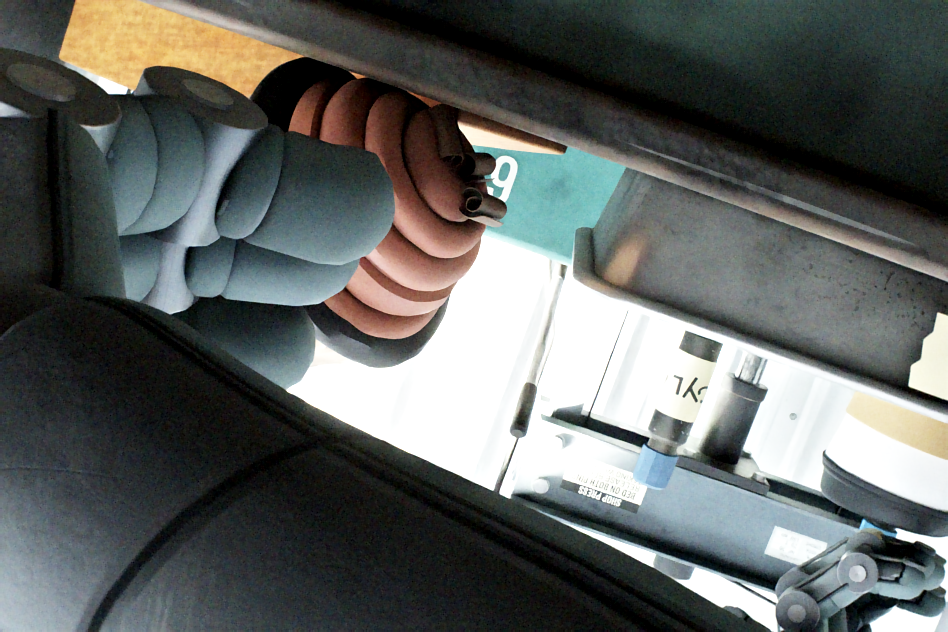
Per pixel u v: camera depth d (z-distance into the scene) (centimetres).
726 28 27.4
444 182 25.7
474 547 7.5
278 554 7.3
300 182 14.7
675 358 66.2
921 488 52.5
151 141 13.2
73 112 12.1
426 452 311.8
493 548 7.5
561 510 262.3
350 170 15.0
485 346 307.0
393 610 7.2
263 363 18.7
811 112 27.6
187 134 13.7
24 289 9.0
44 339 8.1
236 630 7.2
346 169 15.0
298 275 17.2
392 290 25.9
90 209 10.6
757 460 307.6
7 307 8.7
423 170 25.5
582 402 259.5
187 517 7.4
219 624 7.2
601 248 38.0
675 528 261.7
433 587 7.3
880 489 52.8
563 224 62.2
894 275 34.1
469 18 27.7
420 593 7.2
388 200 15.4
